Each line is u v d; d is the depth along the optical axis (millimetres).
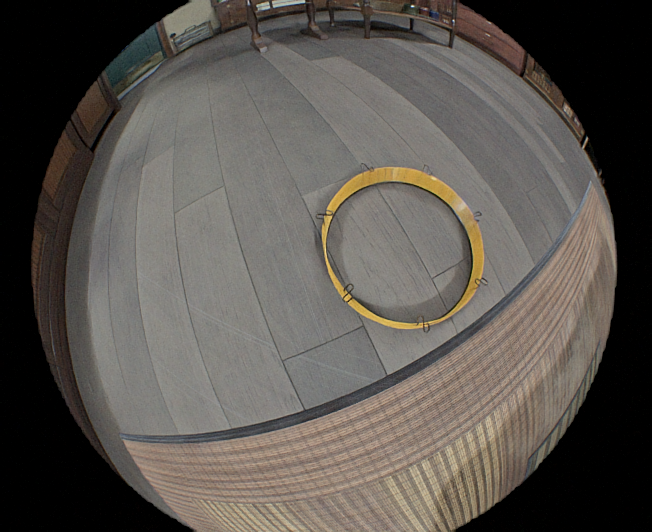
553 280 322
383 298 349
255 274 374
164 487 209
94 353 330
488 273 348
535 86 742
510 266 348
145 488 186
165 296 370
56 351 234
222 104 561
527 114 554
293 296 359
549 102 703
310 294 358
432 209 393
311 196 414
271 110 518
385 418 285
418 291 349
